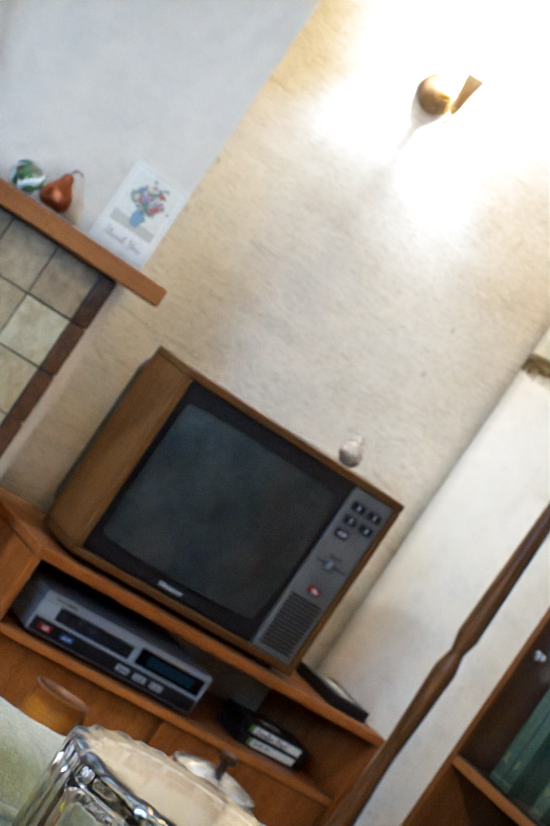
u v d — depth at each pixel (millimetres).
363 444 4425
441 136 4650
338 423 4767
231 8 4030
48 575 4253
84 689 4210
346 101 4528
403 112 4593
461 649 4211
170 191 3940
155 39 3986
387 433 4829
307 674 4598
